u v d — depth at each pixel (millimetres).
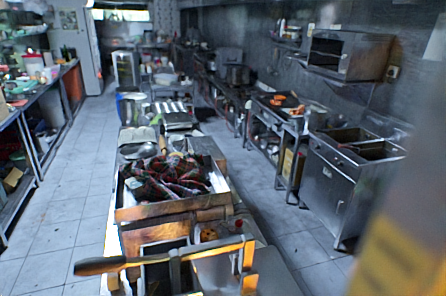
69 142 3708
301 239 2243
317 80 3133
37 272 1871
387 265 128
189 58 7088
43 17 4822
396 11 2111
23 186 2507
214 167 992
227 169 3217
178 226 856
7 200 2296
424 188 107
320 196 2222
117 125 4322
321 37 2392
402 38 2085
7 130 3335
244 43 5137
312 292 1812
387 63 2232
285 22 3673
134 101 2231
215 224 1213
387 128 2113
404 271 119
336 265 2021
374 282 136
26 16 4507
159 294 639
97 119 4526
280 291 650
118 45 8547
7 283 1788
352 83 2193
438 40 1837
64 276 1851
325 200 2164
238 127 4007
